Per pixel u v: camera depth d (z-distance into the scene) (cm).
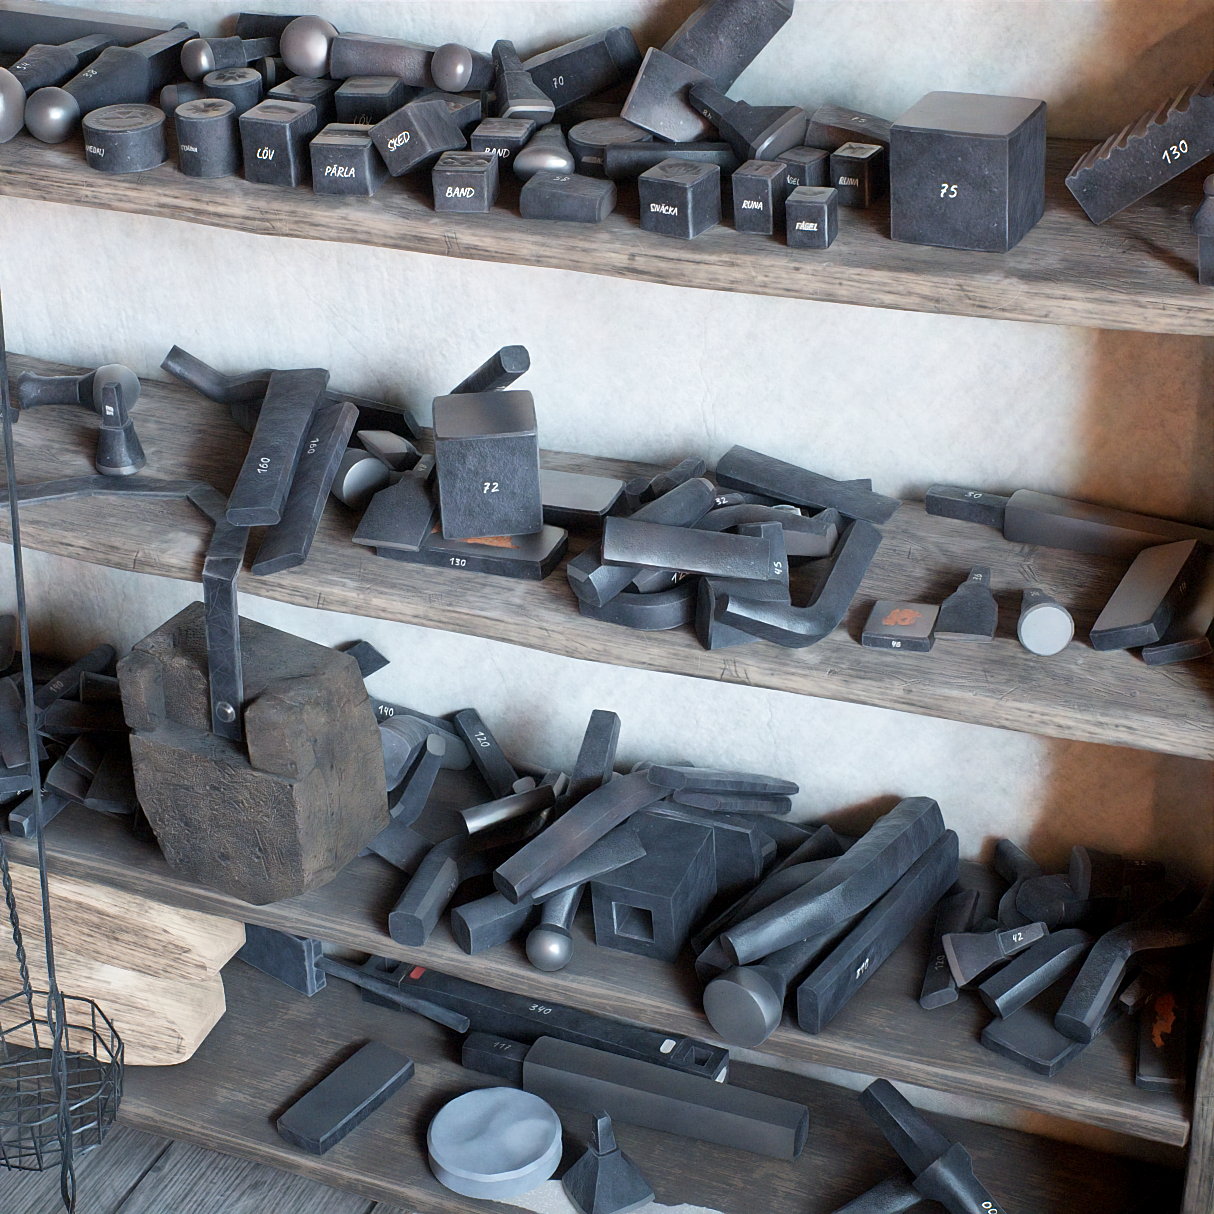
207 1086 210.5
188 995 212.0
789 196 145.9
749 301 176.5
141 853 196.2
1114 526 167.4
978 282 140.9
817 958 177.6
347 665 180.9
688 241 148.6
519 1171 197.0
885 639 159.5
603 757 186.0
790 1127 199.1
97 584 216.0
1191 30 154.6
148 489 182.8
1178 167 142.3
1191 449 168.4
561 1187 198.9
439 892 186.2
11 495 168.8
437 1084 210.0
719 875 187.1
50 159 165.5
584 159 158.4
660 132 157.7
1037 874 184.3
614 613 164.2
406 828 194.0
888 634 159.4
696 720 196.8
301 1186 234.0
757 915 176.0
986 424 173.7
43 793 199.7
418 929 183.8
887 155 153.0
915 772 190.7
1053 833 188.3
